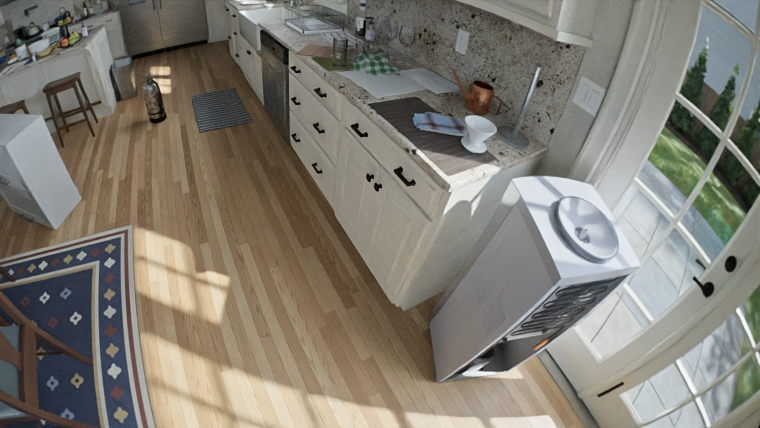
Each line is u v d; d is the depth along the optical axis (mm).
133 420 986
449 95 1319
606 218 677
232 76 3733
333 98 1461
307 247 1809
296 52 1703
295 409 1121
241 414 1089
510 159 956
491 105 1268
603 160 810
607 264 576
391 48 1821
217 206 2042
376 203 1326
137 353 1246
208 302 1512
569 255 614
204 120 2880
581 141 890
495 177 975
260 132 2733
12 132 1402
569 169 969
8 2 3063
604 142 783
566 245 639
